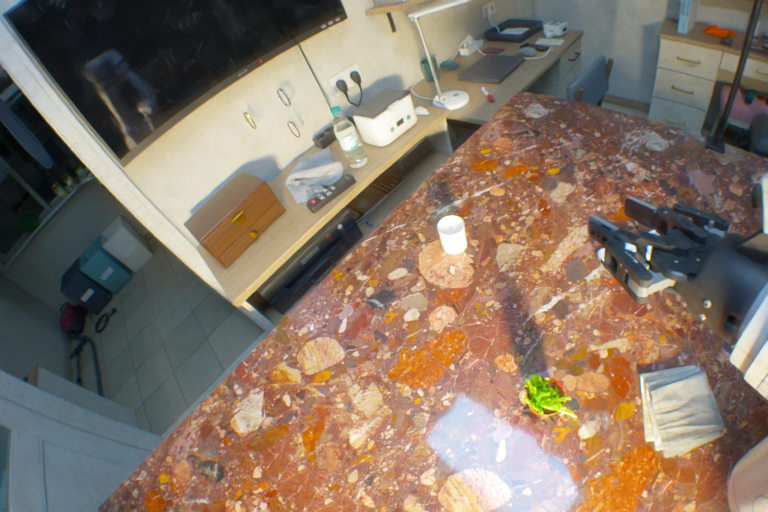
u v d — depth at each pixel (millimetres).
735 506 135
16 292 2088
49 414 886
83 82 611
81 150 712
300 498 468
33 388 907
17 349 1693
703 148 628
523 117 951
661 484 302
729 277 143
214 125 985
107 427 1172
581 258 588
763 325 112
